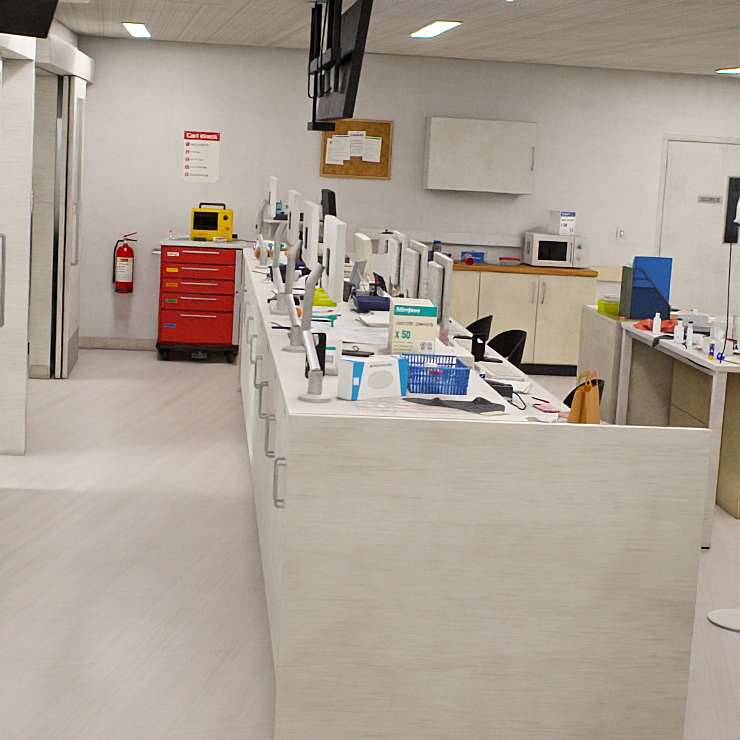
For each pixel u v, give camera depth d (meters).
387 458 4.506
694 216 13.330
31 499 7.611
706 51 10.390
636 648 4.676
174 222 12.865
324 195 10.324
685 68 12.415
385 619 4.580
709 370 7.411
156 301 12.950
